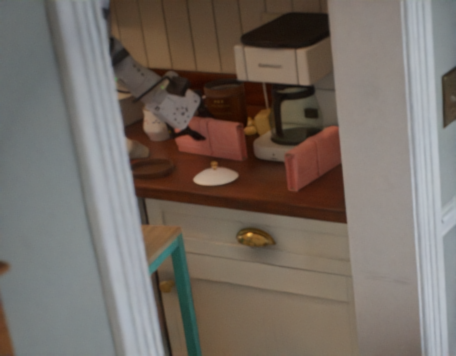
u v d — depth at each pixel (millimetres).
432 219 2584
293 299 2959
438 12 2481
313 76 2883
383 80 2422
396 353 2729
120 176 1651
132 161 3120
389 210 2559
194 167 3045
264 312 3021
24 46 1471
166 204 2991
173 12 3436
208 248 2995
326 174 2931
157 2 3445
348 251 2817
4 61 1446
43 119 1520
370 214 2586
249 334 3078
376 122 2474
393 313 2680
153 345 1790
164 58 3525
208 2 3368
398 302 2660
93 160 1586
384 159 2506
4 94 1455
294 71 2873
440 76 2541
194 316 2998
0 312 1492
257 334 3066
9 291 1517
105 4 2597
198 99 3025
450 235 2726
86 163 1584
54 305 1595
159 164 3080
